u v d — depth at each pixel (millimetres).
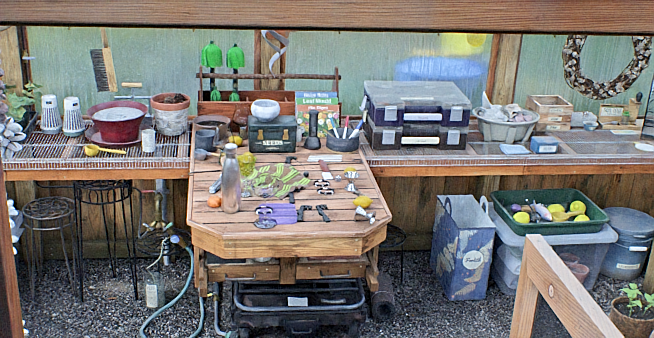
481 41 3921
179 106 3600
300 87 3976
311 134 3556
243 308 3444
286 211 2978
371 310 3867
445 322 3800
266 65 3835
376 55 3965
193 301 3867
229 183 2890
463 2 582
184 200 4156
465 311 3902
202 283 2990
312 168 3383
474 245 3868
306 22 572
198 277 3091
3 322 681
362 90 4029
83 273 4050
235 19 564
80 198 3568
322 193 3135
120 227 4166
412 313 3855
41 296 3829
